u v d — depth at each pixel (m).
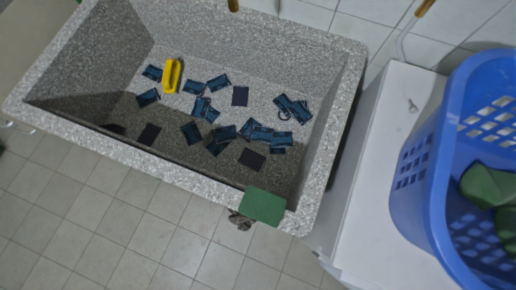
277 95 0.999
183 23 0.875
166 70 0.946
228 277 1.267
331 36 0.713
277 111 0.976
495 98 0.459
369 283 0.582
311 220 0.559
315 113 0.972
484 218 0.541
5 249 1.323
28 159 1.476
